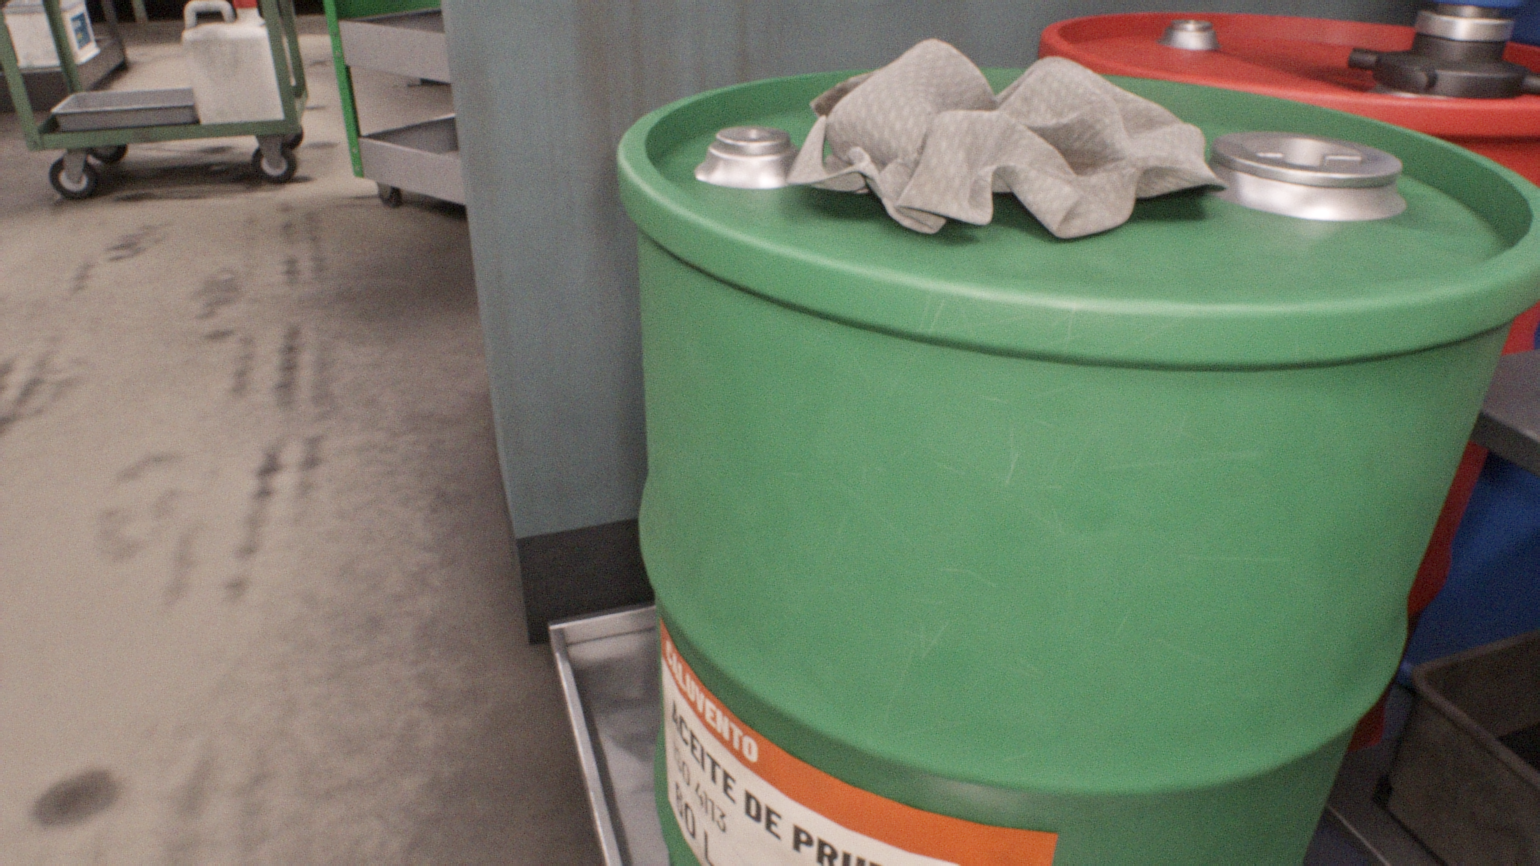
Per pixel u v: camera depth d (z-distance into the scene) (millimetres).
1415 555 401
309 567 1137
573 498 969
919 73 430
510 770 888
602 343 905
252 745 907
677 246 371
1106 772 384
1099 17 862
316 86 3538
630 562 1024
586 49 788
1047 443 326
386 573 1130
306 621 1056
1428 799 643
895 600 373
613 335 905
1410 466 354
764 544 401
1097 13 915
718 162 461
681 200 373
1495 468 871
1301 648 378
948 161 387
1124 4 920
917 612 372
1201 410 315
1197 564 343
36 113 3144
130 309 1776
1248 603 356
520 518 960
